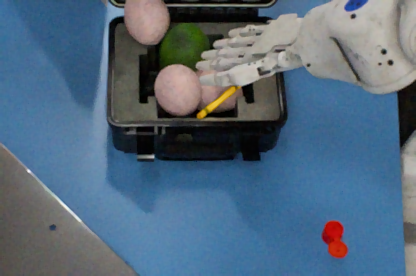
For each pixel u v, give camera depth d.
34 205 1.129
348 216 1.145
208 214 1.140
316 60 0.981
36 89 1.238
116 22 1.216
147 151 1.133
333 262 1.109
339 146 1.203
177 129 1.132
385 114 1.235
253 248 1.116
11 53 1.271
